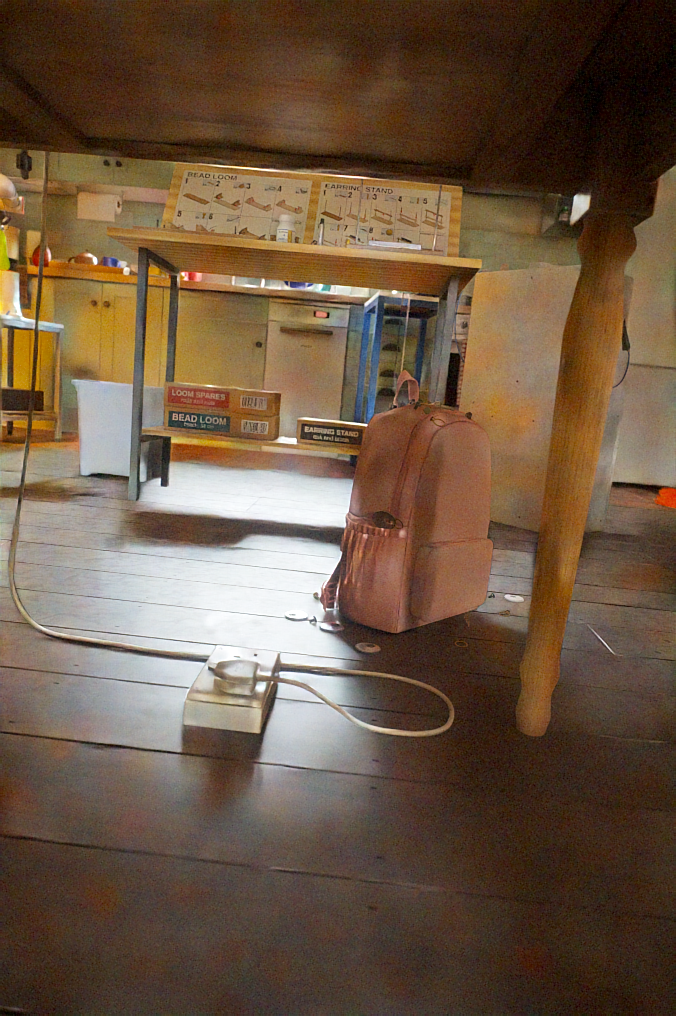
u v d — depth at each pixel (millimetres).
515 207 4072
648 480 3665
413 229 2077
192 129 682
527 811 647
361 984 440
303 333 3688
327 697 847
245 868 535
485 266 4132
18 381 3842
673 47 595
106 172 3861
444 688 908
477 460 1167
